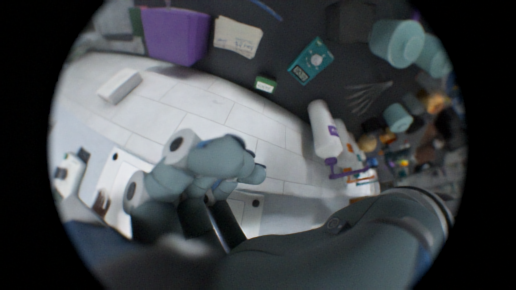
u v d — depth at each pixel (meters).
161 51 0.116
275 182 0.225
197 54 0.169
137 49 0.121
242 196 0.171
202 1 0.072
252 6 0.095
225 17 0.116
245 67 0.244
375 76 0.143
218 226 0.068
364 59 0.125
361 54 0.119
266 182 0.214
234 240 0.063
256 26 0.138
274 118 0.315
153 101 0.152
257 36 0.158
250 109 0.280
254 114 0.280
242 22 0.130
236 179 0.089
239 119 0.248
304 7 0.081
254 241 0.057
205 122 0.201
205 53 0.197
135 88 0.130
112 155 0.073
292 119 0.366
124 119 0.105
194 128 0.184
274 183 0.222
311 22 0.106
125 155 0.090
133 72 0.106
